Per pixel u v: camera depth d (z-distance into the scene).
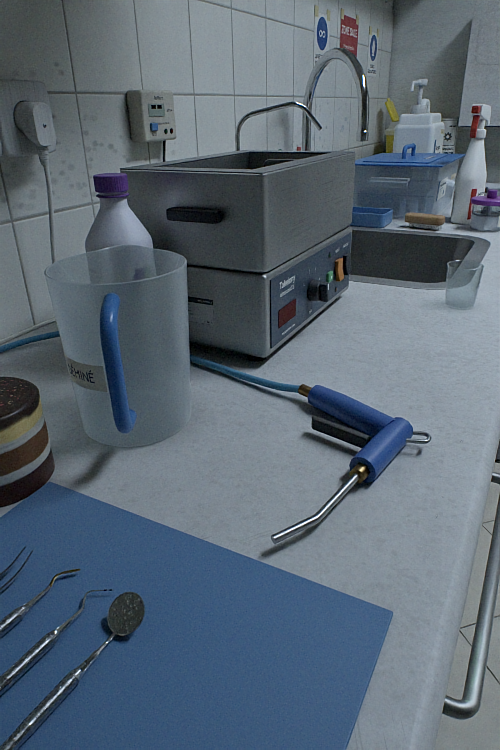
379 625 0.310
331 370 0.620
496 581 0.608
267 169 0.559
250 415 0.533
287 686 0.278
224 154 0.765
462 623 1.349
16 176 0.689
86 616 0.320
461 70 1.880
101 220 0.552
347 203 0.767
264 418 0.527
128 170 0.603
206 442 0.491
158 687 0.280
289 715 0.265
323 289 0.685
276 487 0.430
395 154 1.606
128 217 0.557
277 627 0.311
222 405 0.552
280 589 0.335
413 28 1.895
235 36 1.063
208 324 0.638
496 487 1.825
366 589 0.337
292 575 0.345
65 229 0.777
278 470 0.451
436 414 0.526
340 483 0.433
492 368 0.615
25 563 0.347
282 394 0.570
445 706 0.483
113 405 0.411
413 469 0.447
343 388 0.579
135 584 0.341
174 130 0.905
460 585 0.341
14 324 0.731
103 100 0.793
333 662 0.290
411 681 0.282
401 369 0.618
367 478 0.429
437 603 0.326
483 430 0.498
